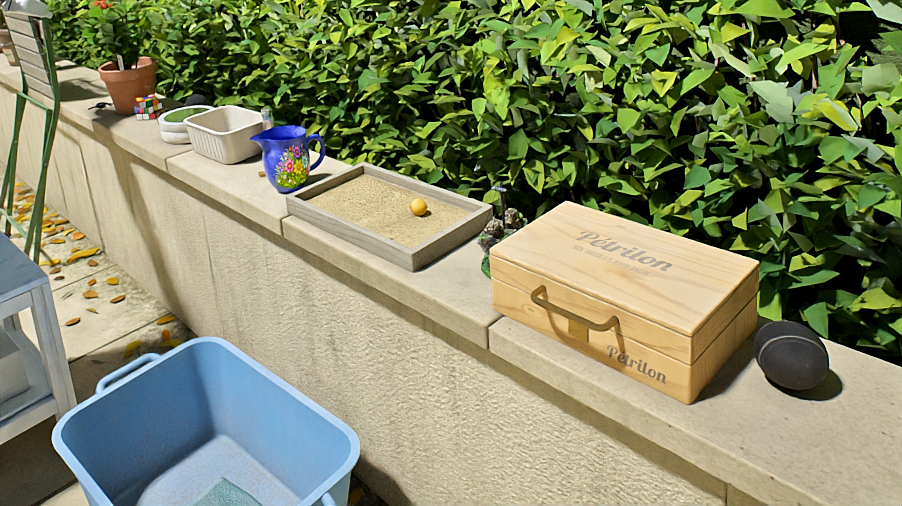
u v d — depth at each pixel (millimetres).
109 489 1375
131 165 1996
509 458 1023
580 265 899
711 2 1143
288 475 1362
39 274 1462
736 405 772
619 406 808
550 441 950
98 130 2061
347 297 1264
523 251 946
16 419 1448
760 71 1054
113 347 1885
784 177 1032
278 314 1493
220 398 1515
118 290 2168
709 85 1151
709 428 745
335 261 1212
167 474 1433
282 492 1362
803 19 1096
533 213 1610
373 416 1289
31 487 1447
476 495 1104
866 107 953
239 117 1769
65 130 2441
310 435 1296
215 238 1657
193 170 1613
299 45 1976
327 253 1226
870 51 1038
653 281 850
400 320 1154
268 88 2189
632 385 817
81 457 1331
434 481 1184
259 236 1478
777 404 768
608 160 1424
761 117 1067
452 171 1569
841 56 931
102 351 1873
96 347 1894
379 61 1746
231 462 1447
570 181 1323
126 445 1404
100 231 2390
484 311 984
